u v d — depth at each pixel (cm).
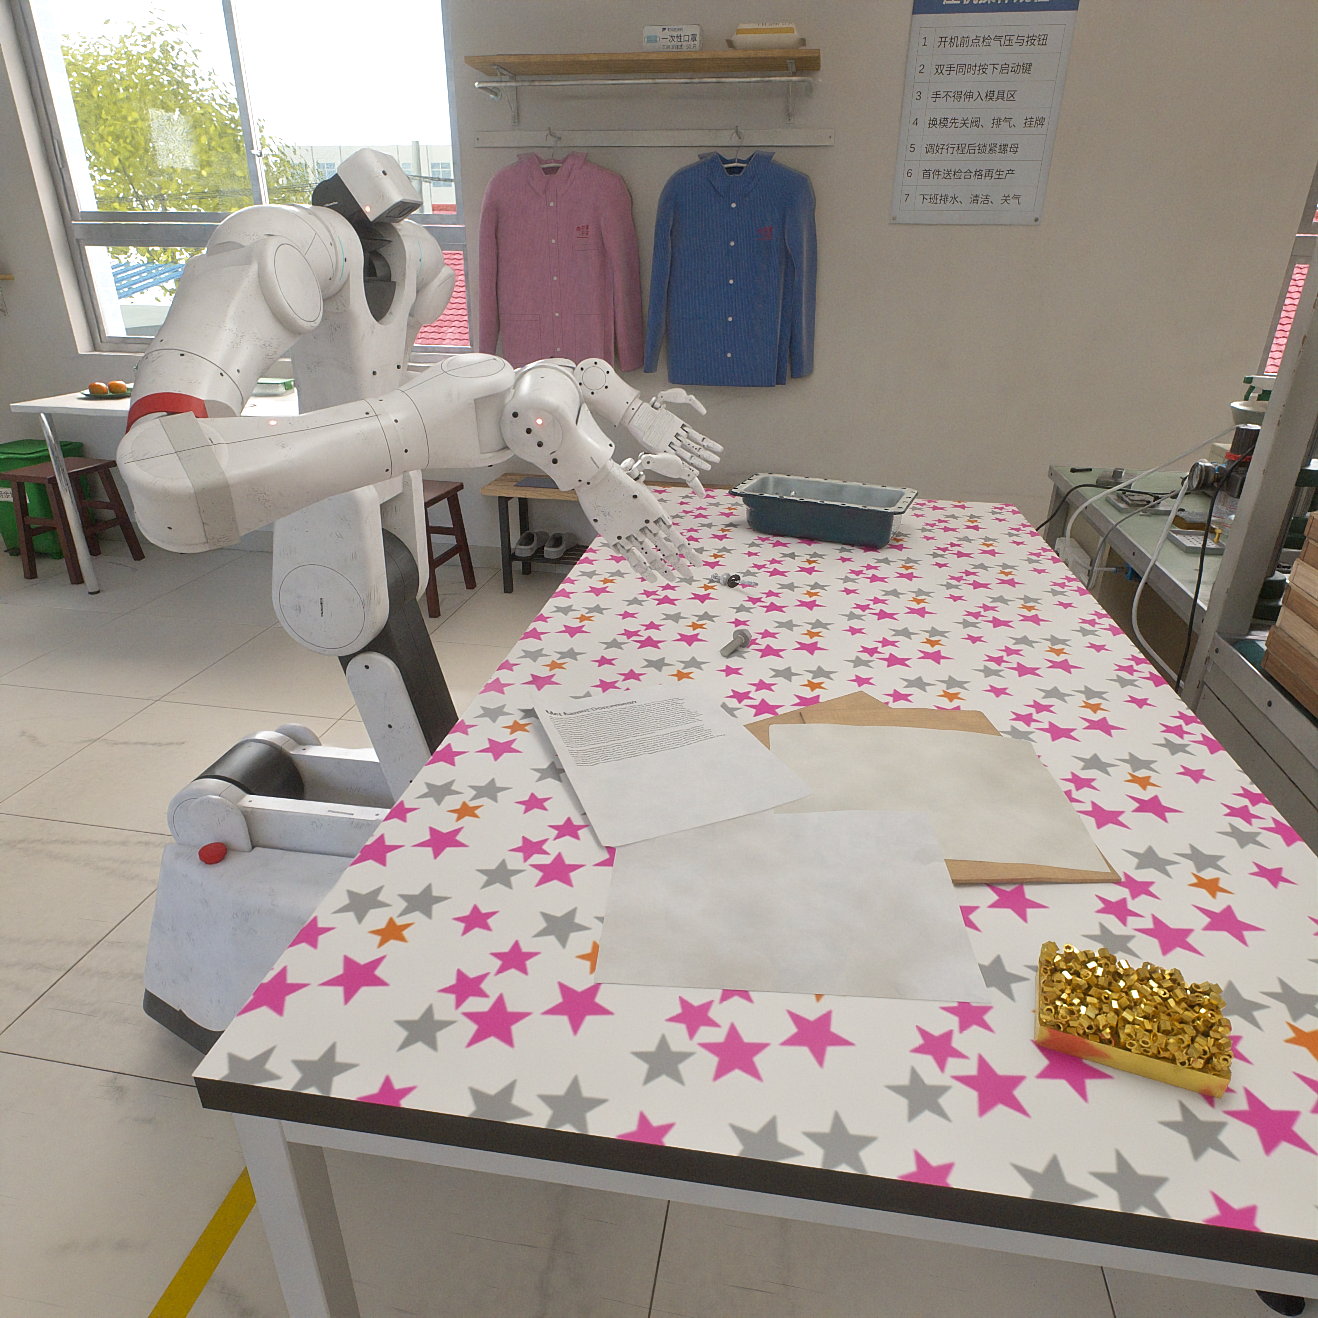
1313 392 114.4
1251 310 292.7
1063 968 59.0
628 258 311.8
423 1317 111.9
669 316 313.2
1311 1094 54.0
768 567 145.4
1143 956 64.6
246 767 145.1
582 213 303.7
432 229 336.2
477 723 95.4
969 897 70.3
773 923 67.2
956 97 282.1
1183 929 67.3
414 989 60.7
